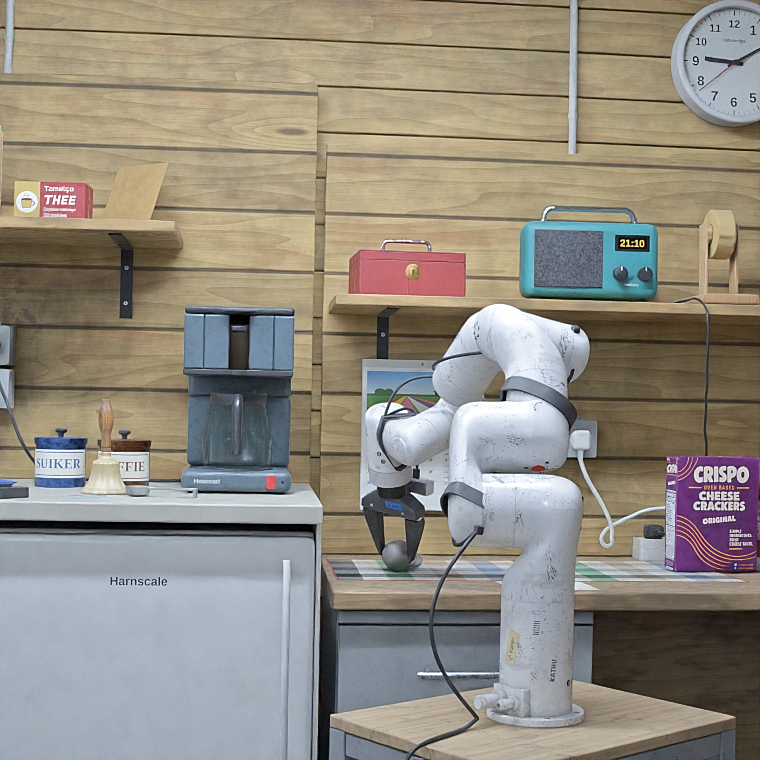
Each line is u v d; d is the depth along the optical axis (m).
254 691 2.034
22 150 2.540
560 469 2.631
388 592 2.074
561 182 2.641
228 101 2.579
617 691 1.839
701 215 2.667
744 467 2.388
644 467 2.648
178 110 2.570
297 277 2.587
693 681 2.599
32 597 2.004
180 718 2.022
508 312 1.806
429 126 2.668
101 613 2.013
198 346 2.234
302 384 2.585
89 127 2.553
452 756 1.489
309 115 2.594
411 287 2.397
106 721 2.011
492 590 2.110
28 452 2.422
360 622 2.084
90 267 2.549
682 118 2.719
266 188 2.584
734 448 2.666
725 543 2.379
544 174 2.638
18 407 2.531
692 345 2.661
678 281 2.661
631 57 2.711
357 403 2.594
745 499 2.387
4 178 2.536
